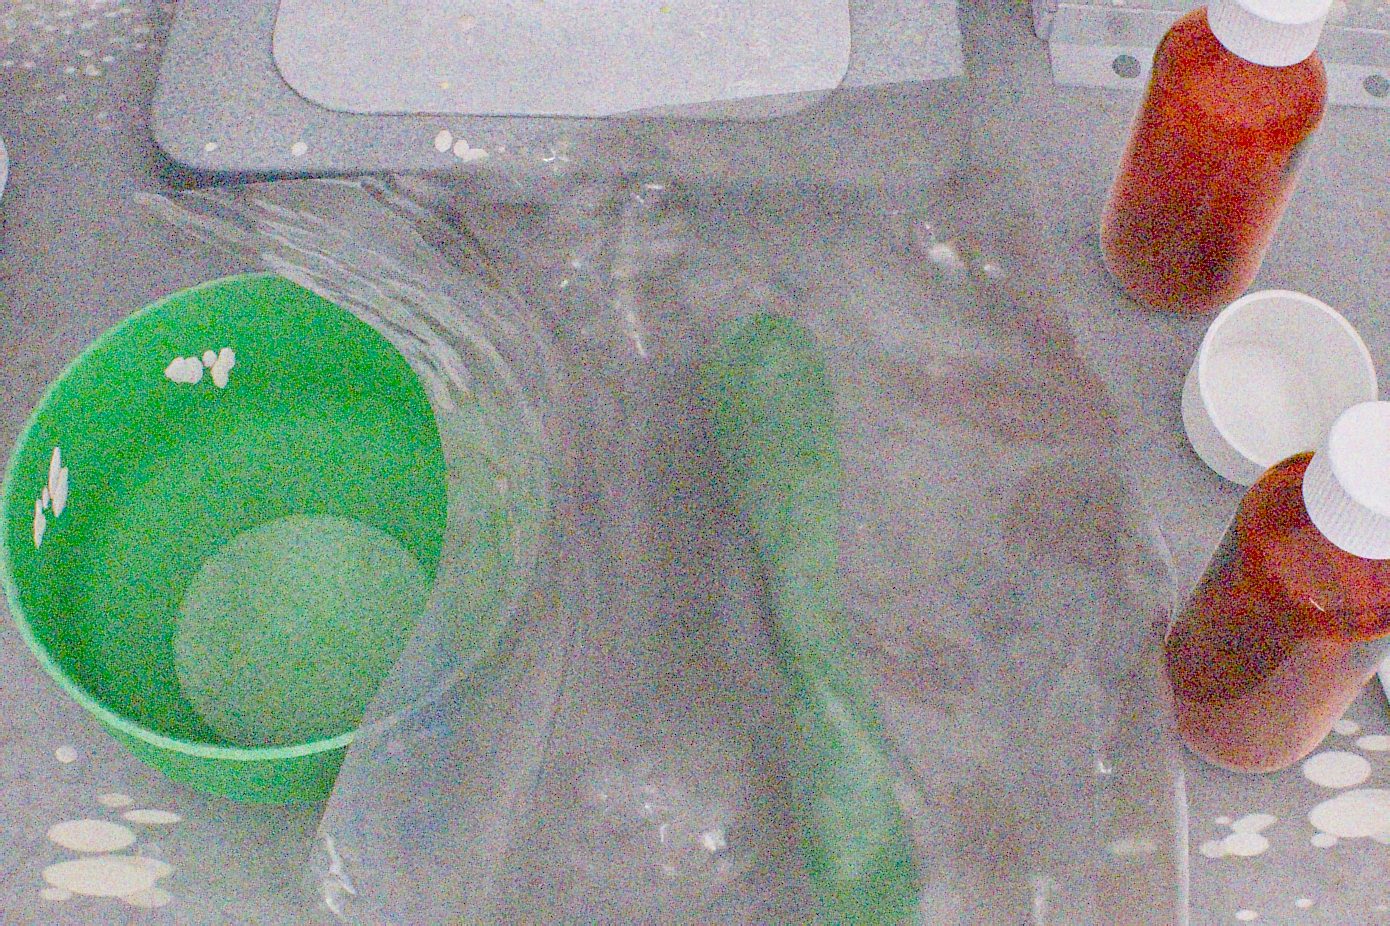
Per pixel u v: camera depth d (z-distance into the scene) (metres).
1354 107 0.604
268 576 0.480
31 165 0.551
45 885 0.438
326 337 0.461
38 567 0.420
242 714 0.460
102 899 0.438
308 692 0.465
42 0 0.586
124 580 0.459
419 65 0.548
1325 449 0.394
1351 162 0.591
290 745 0.385
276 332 0.459
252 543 0.485
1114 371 0.541
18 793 0.449
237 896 0.442
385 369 0.465
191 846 0.447
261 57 0.550
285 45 0.549
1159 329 0.550
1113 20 0.595
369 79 0.544
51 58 0.573
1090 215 0.570
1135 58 0.603
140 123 0.562
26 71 0.570
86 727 0.460
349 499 0.488
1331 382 0.522
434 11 0.560
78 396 0.432
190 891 0.441
